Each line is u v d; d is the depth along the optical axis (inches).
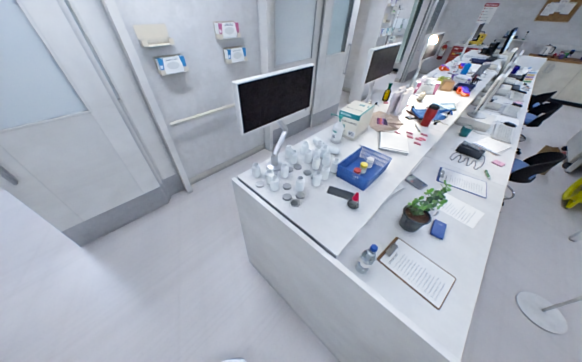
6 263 72.88
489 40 222.18
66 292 65.96
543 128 158.11
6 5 43.12
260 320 60.85
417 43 217.67
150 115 75.20
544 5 188.68
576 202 92.14
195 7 69.90
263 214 43.00
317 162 48.07
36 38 47.77
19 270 71.07
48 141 57.24
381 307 28.13
